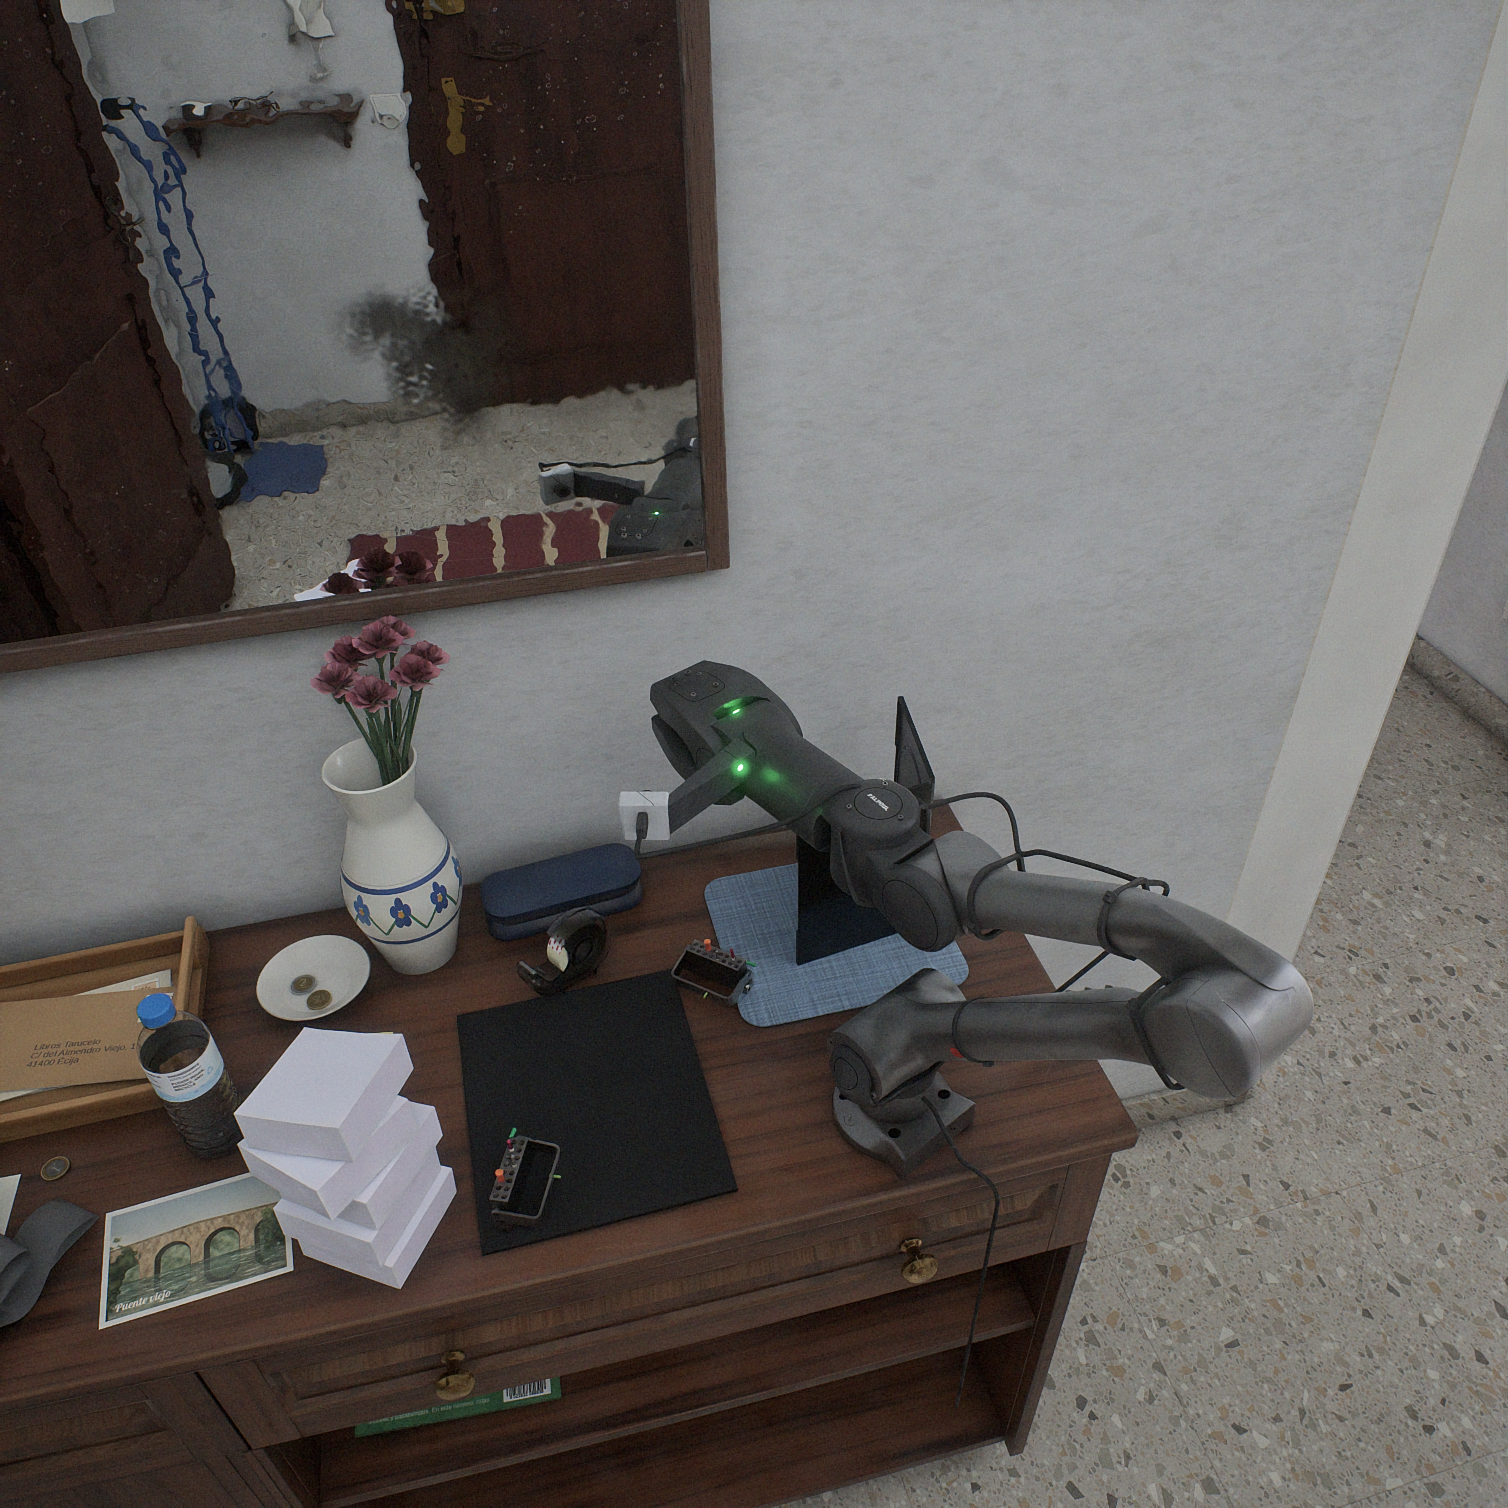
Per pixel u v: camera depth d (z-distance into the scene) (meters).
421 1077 1.075
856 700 1.261
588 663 1.152
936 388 1.068
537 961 1.185
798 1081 1.065
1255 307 1.097
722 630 1.167
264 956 1.196
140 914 1.198
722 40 0.859
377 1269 0.905
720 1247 0.956
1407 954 2.215
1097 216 1.008
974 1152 1.003
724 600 1.147
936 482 1.127
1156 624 1.302
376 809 1.042
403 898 1.088
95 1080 1.061
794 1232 0.971
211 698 1.074
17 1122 1.012
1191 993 0.648
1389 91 1.002
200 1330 0.889
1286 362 1.141
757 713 0.961
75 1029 1.108
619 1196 0.972
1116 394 1.117
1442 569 2.834
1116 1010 0.720
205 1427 0.957
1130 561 1.241
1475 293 1.146
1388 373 1.178
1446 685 2.869
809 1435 1.456
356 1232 0.874
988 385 1.079
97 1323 0.894
